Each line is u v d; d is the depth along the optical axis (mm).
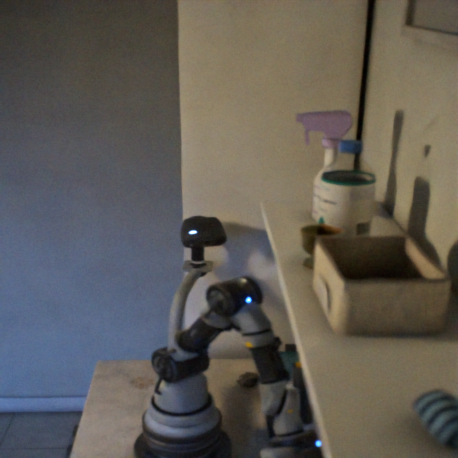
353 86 1502
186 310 1739
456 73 969
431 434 659
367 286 834
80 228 2546
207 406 1304
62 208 2509
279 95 1507
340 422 688
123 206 2512
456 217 973
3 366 2804
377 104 1416
